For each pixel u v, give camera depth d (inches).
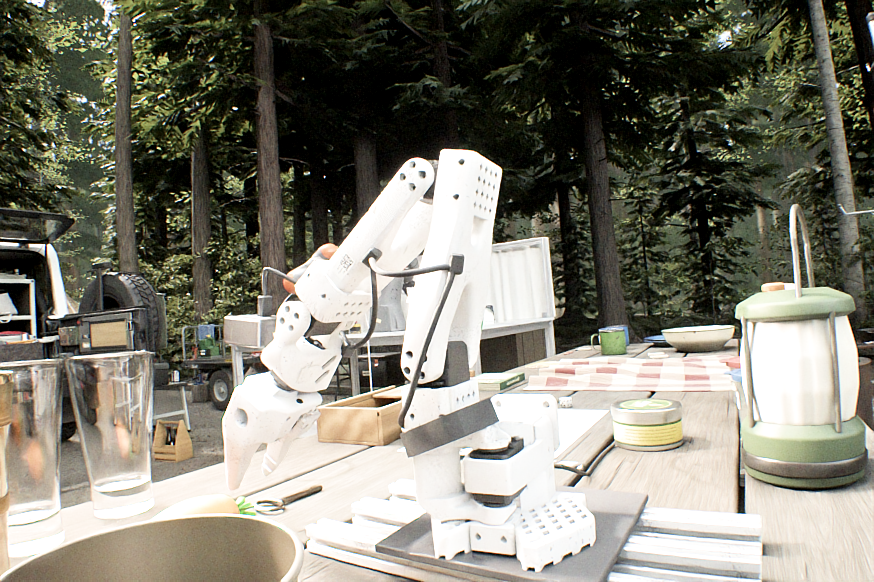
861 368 108.59
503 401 15.05
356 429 28.48
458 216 11.81
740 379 24.71
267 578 6.53
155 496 20.93
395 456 25.41
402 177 12.67
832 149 226.88
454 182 11.86
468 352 13.53
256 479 22.97
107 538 6.36
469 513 12.27
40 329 171.30
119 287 147.94
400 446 27.36
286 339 14.14
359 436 28.38
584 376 44.00
